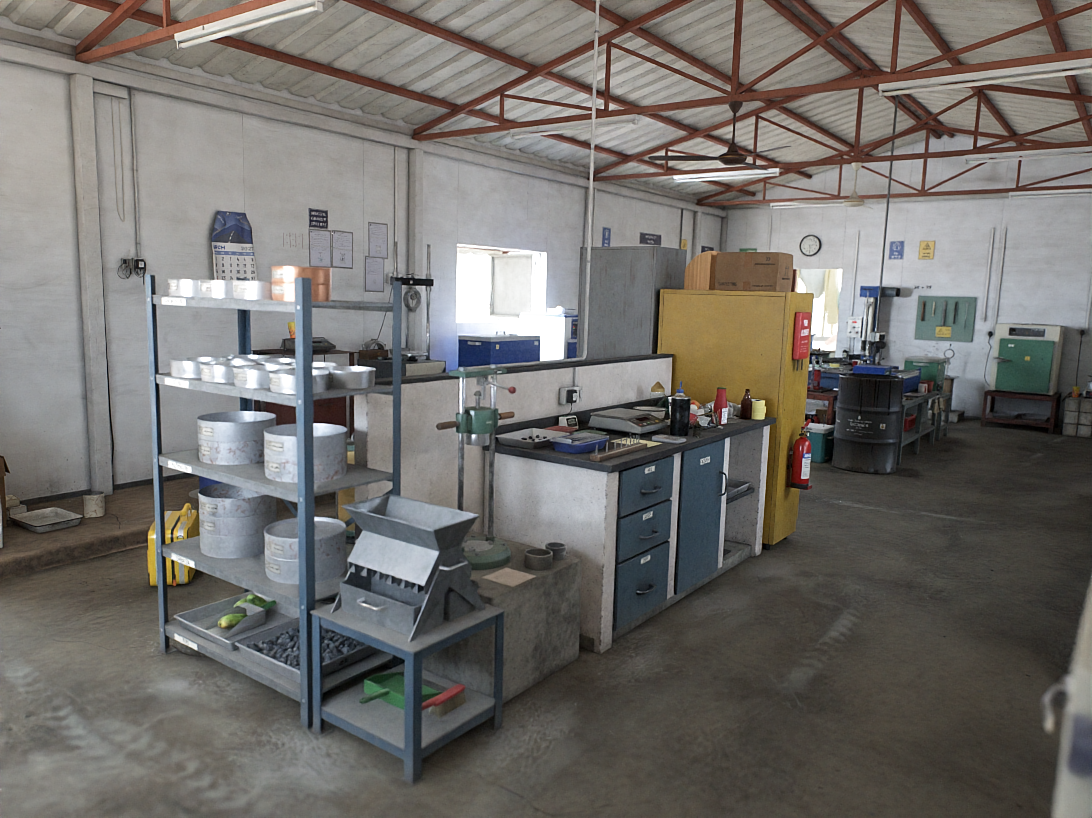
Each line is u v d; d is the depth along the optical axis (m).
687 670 3.467
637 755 2.816
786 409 5.034
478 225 8.550
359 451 3.317
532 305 9.691
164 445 6.034
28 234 5.164
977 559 5.095
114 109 5.501
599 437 3.802
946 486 7.108
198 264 6.097
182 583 4.270
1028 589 4.582
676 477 4.015
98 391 5.512
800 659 3.605
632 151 9.644
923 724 3.081
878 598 4.374
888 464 7.555
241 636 3.394
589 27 6.303
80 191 5.310
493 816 2.468
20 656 3.427
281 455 2.977
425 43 6.102
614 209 10.636
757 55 7.396
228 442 3.233
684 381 5.350
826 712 3.148
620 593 3.650
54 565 4.513
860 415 7.512
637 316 5.512
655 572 3.906
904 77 5.116
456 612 2.809
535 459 3.685
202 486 5.676
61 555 4.549
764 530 5.121
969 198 11.104
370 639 2.676
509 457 3.792
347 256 7.206
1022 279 10.854
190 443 6.199
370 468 3.249
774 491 5.057
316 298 2.836
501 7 5.815
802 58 7.650
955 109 9.341
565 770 2.716
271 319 6.654
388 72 6.545
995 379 10.565
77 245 5.404
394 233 7.618
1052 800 2.632
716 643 3.746
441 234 8.124
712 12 6.452
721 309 5.148
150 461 5.962
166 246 5.887
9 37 4.943
